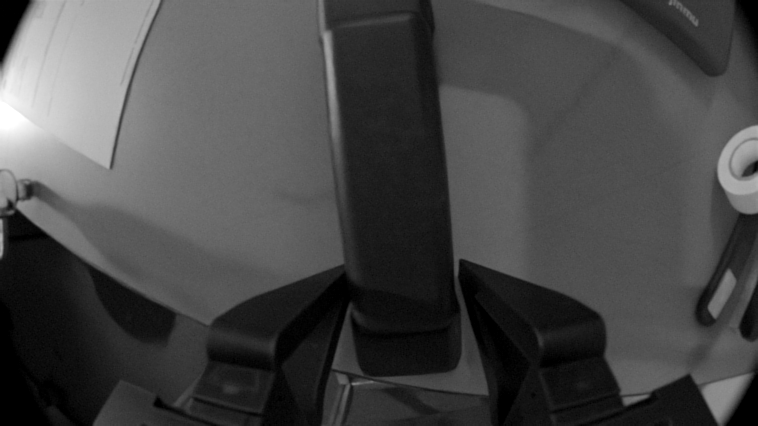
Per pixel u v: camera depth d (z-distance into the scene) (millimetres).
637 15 128
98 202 159
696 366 153
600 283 149
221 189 153
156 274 162
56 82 150
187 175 153
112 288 1183
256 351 67
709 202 138
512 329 81
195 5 141
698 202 139
